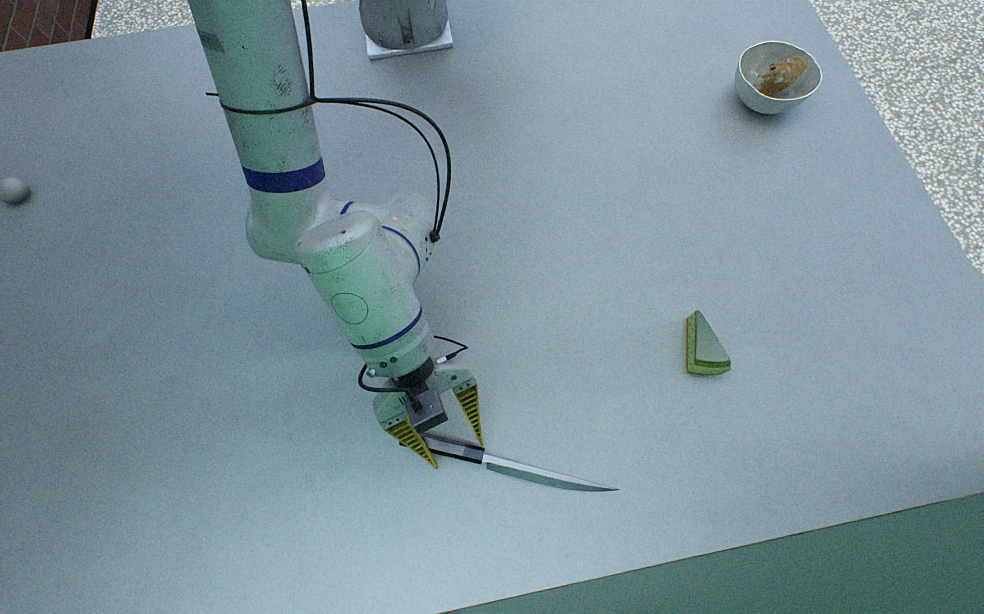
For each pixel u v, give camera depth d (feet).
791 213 2.856
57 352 2.599
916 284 2.679
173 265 2.783
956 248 2.758
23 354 2.598
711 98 3.185
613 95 3.206
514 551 2.219
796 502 2.279
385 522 2.270
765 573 1.745
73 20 7.012
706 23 3.438
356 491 2.322
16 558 2.235
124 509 2.306
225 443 2.413
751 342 2.569
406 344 1.807
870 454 2.354
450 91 3.237
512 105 3.186
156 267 2.780
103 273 2.770
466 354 2.565
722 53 3.331
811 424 2.409
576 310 2.649
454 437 2.409
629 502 2.288
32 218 2.913
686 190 2.925
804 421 2.415
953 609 1.164
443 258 2.777
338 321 1.755
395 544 2.236
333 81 3.283
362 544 2.237
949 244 2.768
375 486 2.329
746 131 3.082
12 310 2.693
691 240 2.799
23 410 2.487
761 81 2.994
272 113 1.665
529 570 2.189
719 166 2.986
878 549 1.752
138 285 2.739
